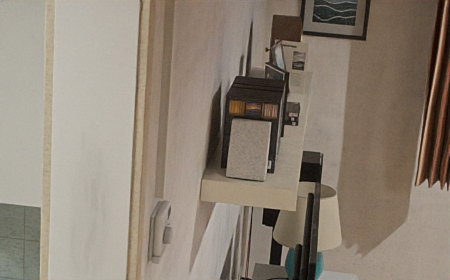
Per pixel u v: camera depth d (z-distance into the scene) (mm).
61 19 1325
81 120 1362
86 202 1397
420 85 4226
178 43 1699
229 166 2312
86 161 1379
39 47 1691
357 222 4437
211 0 2124
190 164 2058
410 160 4326
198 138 2154
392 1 4139
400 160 4331
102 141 1367
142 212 1418
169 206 1647
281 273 3818
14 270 2182
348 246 4475
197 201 2268
